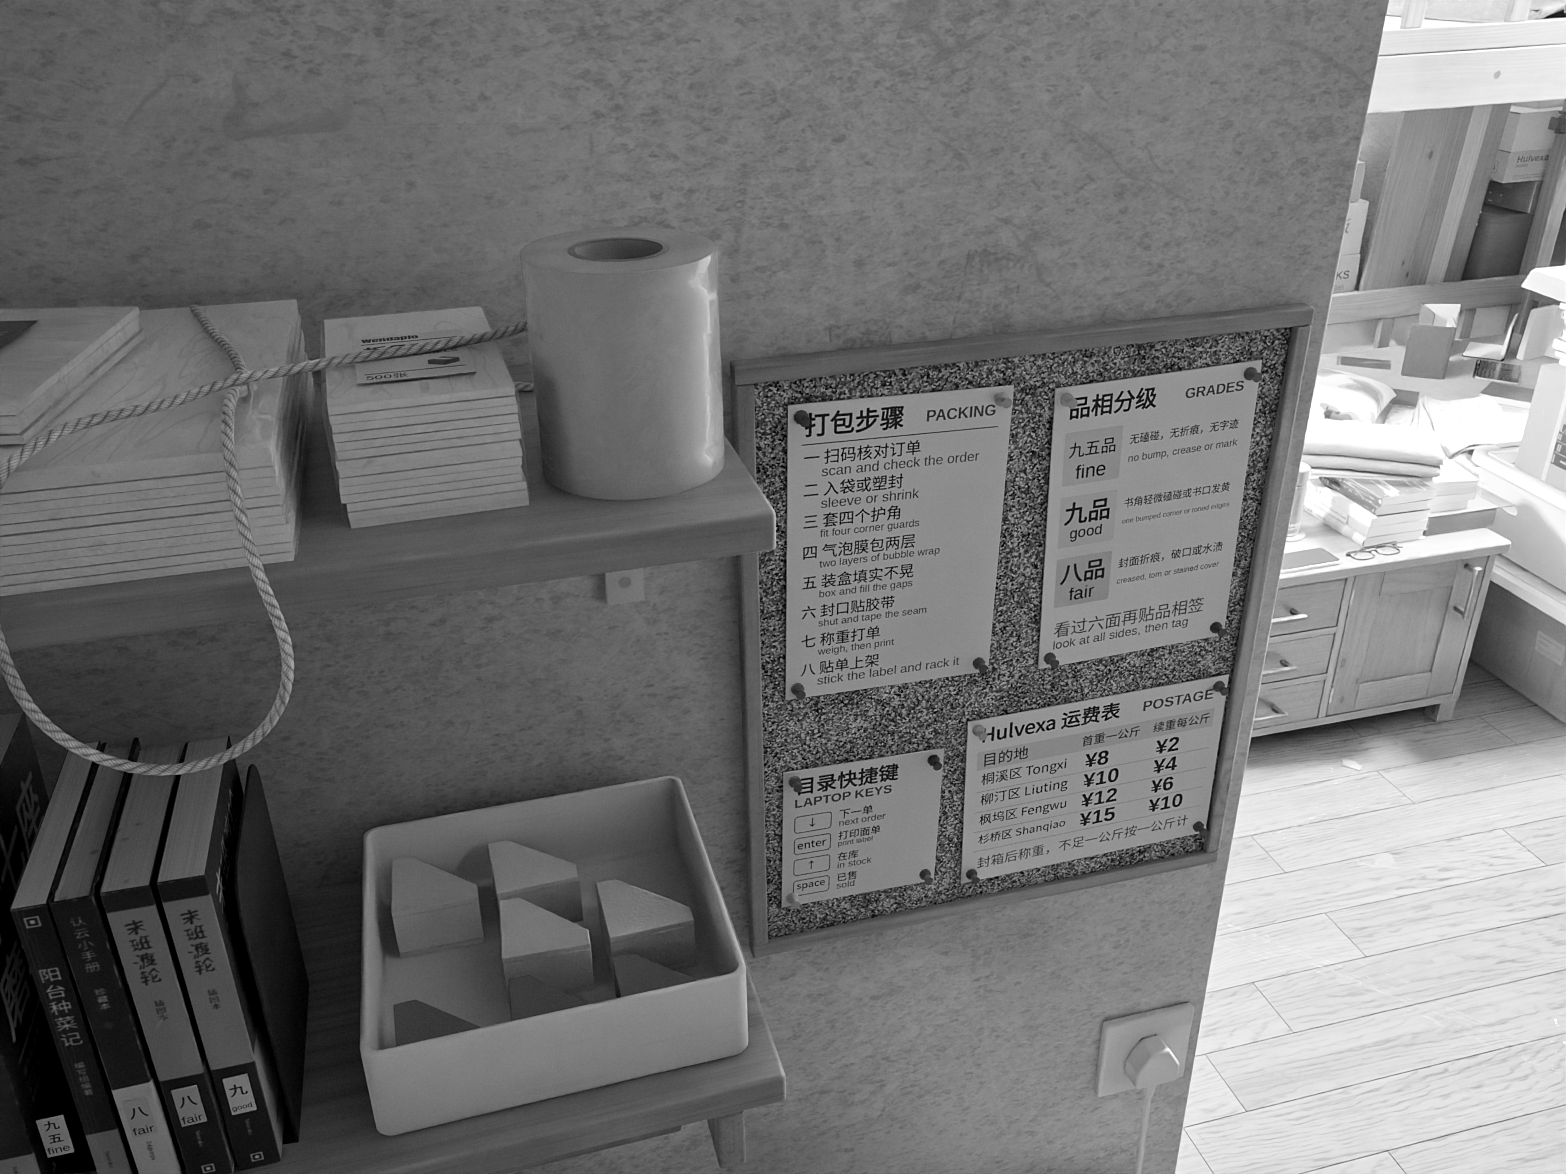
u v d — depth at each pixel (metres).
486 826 0.844
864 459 0.825
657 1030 0.709
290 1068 0.693
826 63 0.724
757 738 0.894
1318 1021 2.427
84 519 0.499
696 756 0.906
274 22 0.644
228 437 0.498
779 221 0.756
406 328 0.624
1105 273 0.828
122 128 0.647
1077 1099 1.188
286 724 0.811
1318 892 2.735
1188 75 0.785
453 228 0.709
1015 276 0.812
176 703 0.785
